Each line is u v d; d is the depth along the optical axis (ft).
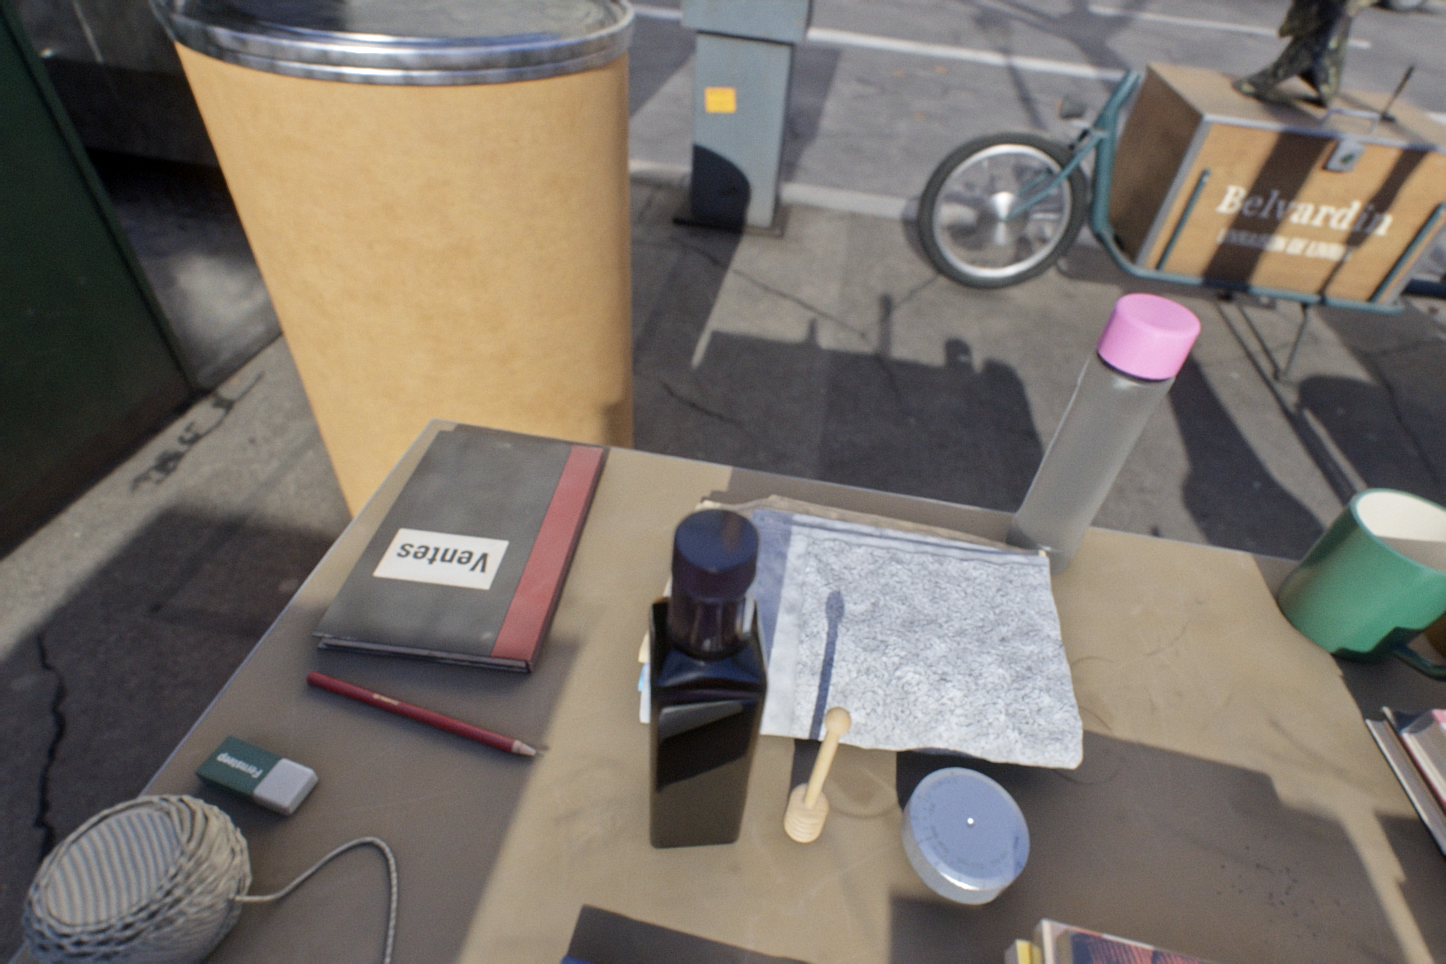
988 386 6.758
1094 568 1.844
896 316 7.565
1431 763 1.431
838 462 5.758
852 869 1.260
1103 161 7.018
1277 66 6.458
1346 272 6.589
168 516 4.741
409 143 2.749
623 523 1.808
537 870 1.212
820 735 1.391
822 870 1.254
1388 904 1.302
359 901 1.155
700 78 7.786
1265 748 1.509
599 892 1.197
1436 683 1.677
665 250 8.191
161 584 4.355
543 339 3.537
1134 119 7.415
